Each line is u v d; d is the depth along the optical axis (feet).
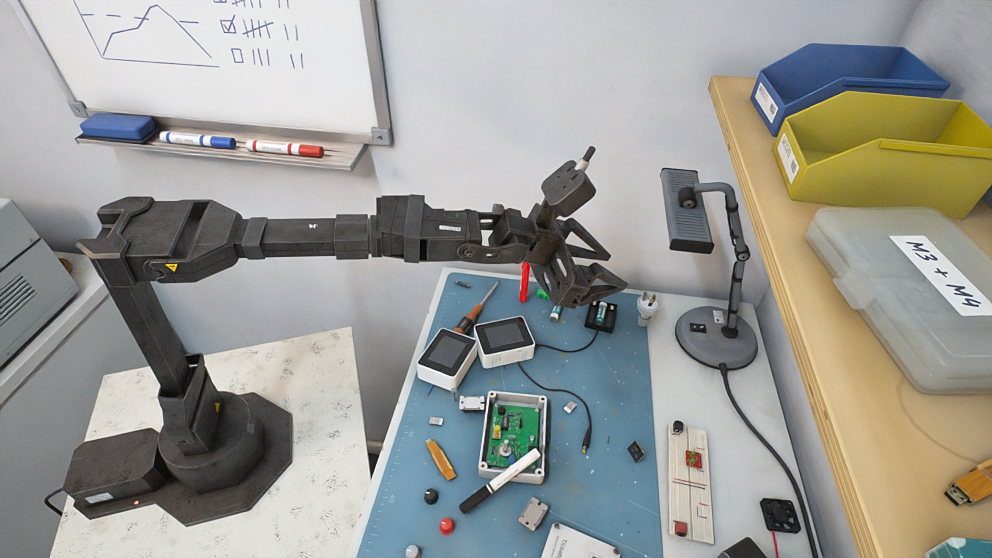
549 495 2.353
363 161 3.076
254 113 2.930
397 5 2.441
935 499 0.964
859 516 0.961
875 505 0.955
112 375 3.001
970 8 1.819
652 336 3.036
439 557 2.163
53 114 3.224
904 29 2.167
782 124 1.903
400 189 3.171
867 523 0.937
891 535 0.917
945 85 1.749
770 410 2.684
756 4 2.195
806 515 2.281
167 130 3.098
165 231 1.672
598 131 2.701
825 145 1.823
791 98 2.148
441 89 2.688
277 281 3.961
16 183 3.704
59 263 3.509
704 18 2.263
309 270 3.814
